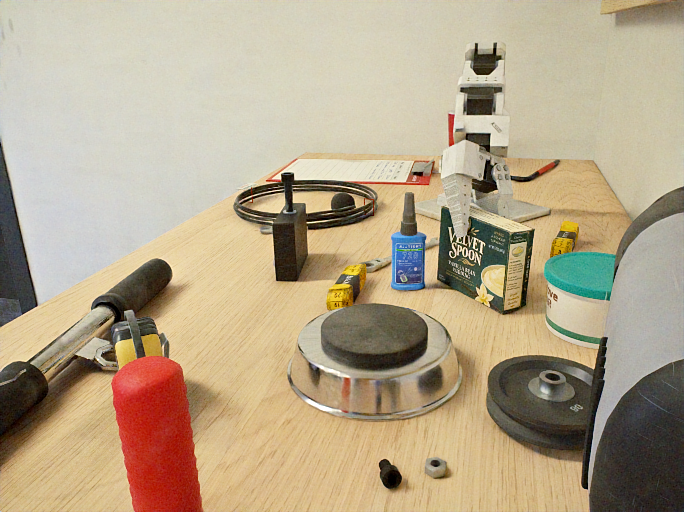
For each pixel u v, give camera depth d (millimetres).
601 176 1153
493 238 584
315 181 1080
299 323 587
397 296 643
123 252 1773
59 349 490
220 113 1535
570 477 375
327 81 1432
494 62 750
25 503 365
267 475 383
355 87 1419
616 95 1105
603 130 1223
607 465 106
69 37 1574
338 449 406
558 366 452
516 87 1324
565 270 548
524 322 578
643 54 905
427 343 477
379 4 1340
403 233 637
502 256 578
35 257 1872
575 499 357
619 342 123
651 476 99
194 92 1534
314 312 610
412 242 637
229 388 480
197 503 319
